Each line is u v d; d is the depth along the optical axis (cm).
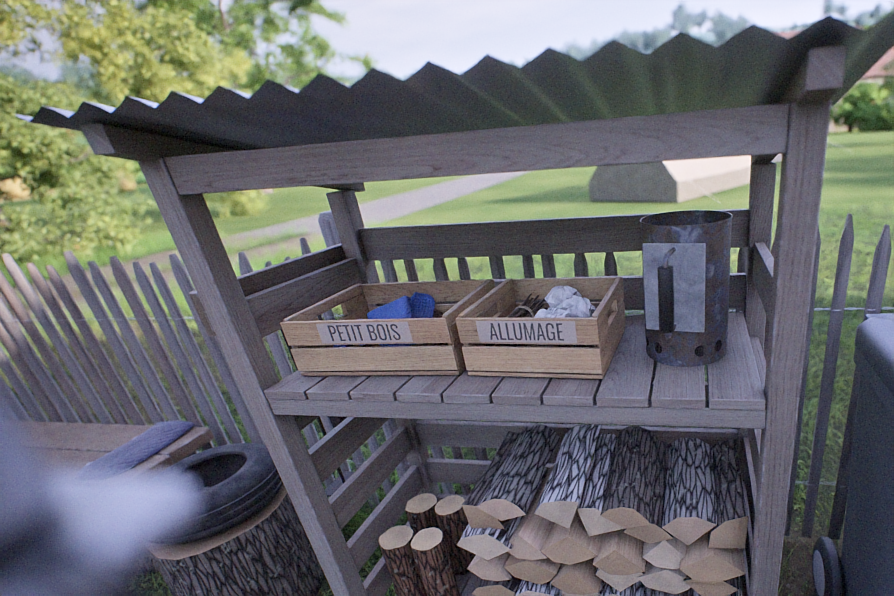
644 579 112.5
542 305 109.7
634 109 80.0
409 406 93.1
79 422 196.2
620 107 75.8
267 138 88.7
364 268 127.6
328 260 121.4
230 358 94.7
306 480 108.6
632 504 102.3
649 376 90.6
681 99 76.0
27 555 10.7
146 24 970.9
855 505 116.2
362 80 60.2
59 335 176.9
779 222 69.3
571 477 110.8
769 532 91.4
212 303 89.6
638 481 109.9
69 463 156.6
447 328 91.9
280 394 96.9
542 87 63.6
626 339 107.7
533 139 68.4
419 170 73.0
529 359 91.2
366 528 130.9
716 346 100.7
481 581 123.2
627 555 107.2
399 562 127.9
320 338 96.6
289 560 143.5
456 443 151.1
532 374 92.7
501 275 136.6
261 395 97.6
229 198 1303.1
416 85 61.0
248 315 94.3
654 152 66.6
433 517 140.5
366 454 221.7
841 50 53.0
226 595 131.7
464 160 71.2
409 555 128.8
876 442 100.2
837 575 127.4
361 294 119.4
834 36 53.0
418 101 70.8
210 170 78.6
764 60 58.5
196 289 88.8
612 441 126.9
